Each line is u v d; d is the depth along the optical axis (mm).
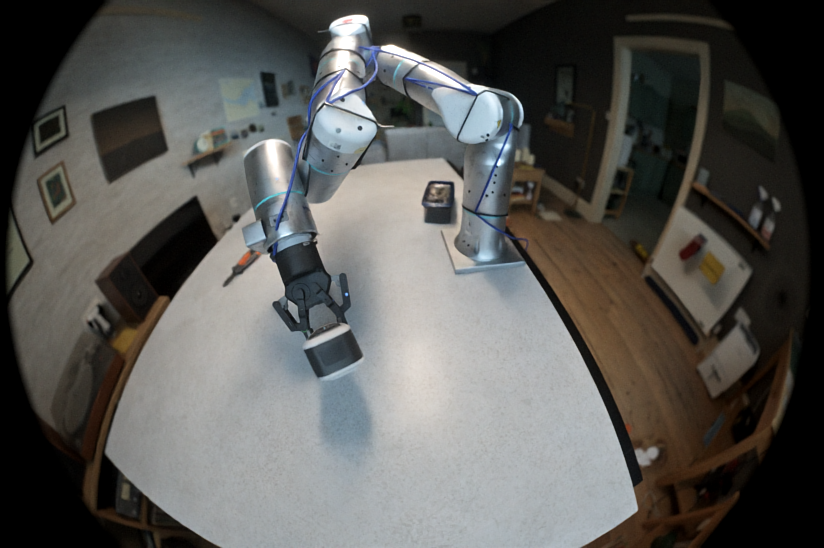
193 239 1003
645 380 813
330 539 168
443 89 368
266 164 315
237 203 1641
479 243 596
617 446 216
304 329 345
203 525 119
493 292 538
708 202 701
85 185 294
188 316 519
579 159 2202
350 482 248
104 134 324
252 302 561
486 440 289
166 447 214
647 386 781
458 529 183
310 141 299
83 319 298
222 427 291
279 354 434
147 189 725
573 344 398
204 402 324
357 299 553
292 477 244
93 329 348
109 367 275
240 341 458
